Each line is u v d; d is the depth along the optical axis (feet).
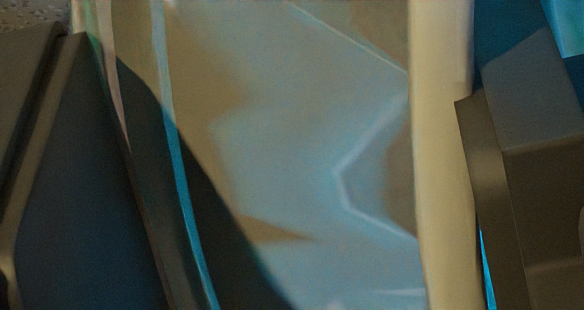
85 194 0.358
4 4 1.891
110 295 0.361
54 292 0.315
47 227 0.321
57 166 0.339
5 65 0.370
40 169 0.325
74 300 0.329
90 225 0.357
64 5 1.898
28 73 0.362
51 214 0.326
